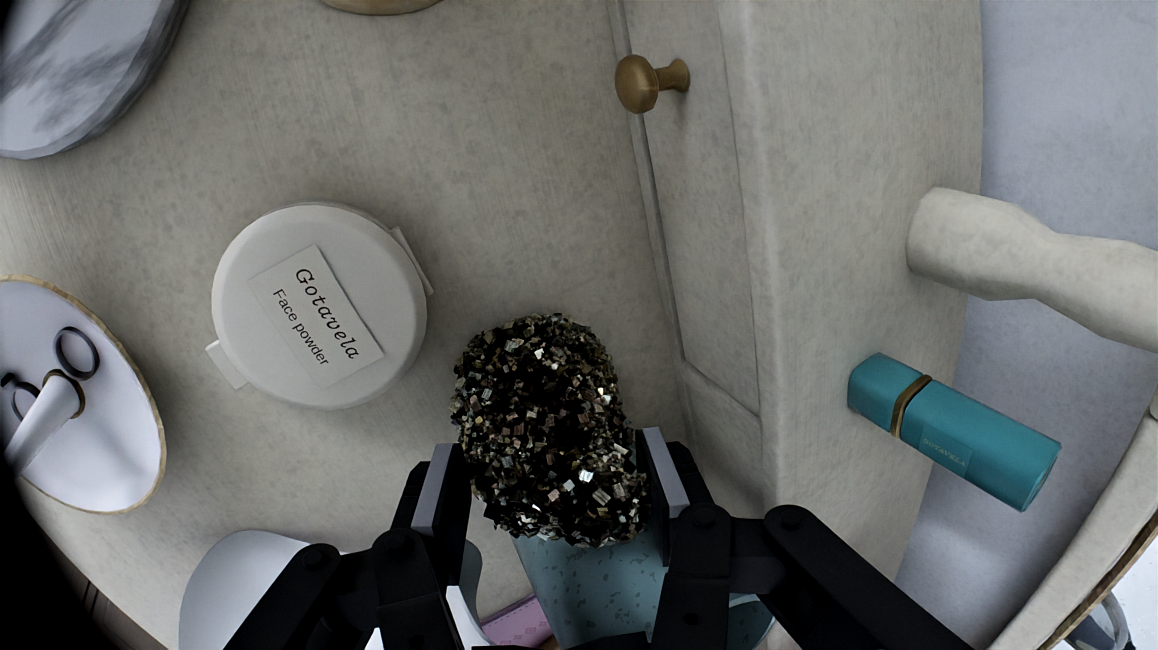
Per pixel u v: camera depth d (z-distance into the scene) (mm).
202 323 121
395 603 64
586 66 170
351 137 136
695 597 70
